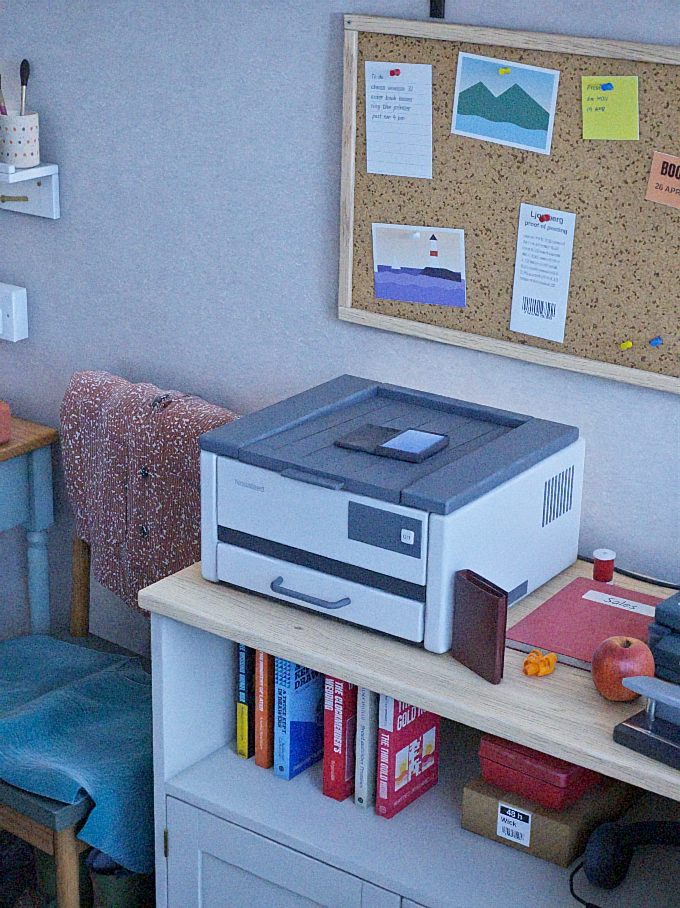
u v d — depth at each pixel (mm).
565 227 2223
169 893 2342
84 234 2752
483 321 2337
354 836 2174
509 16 2205
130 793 2406
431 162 2317
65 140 2721
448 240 2334
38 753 2439
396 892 2092
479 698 1948
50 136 2738
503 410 2264
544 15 2176
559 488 2197
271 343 2584
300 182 2472
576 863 2128
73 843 2377
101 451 2653
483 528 2049
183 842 2297
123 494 2633
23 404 2945
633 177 2150
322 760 2345
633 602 2161
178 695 2270
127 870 2644
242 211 2549
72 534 2960
